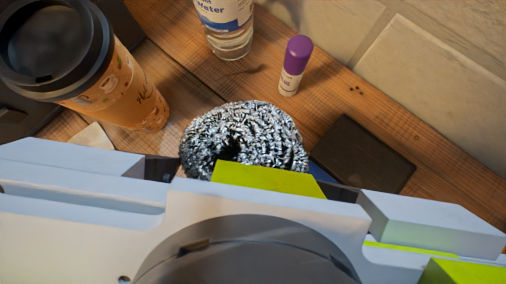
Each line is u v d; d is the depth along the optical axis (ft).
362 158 0.966
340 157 0.970
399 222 0.251
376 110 1.013
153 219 0.183
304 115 1.019
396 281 0.186
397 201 0.295
